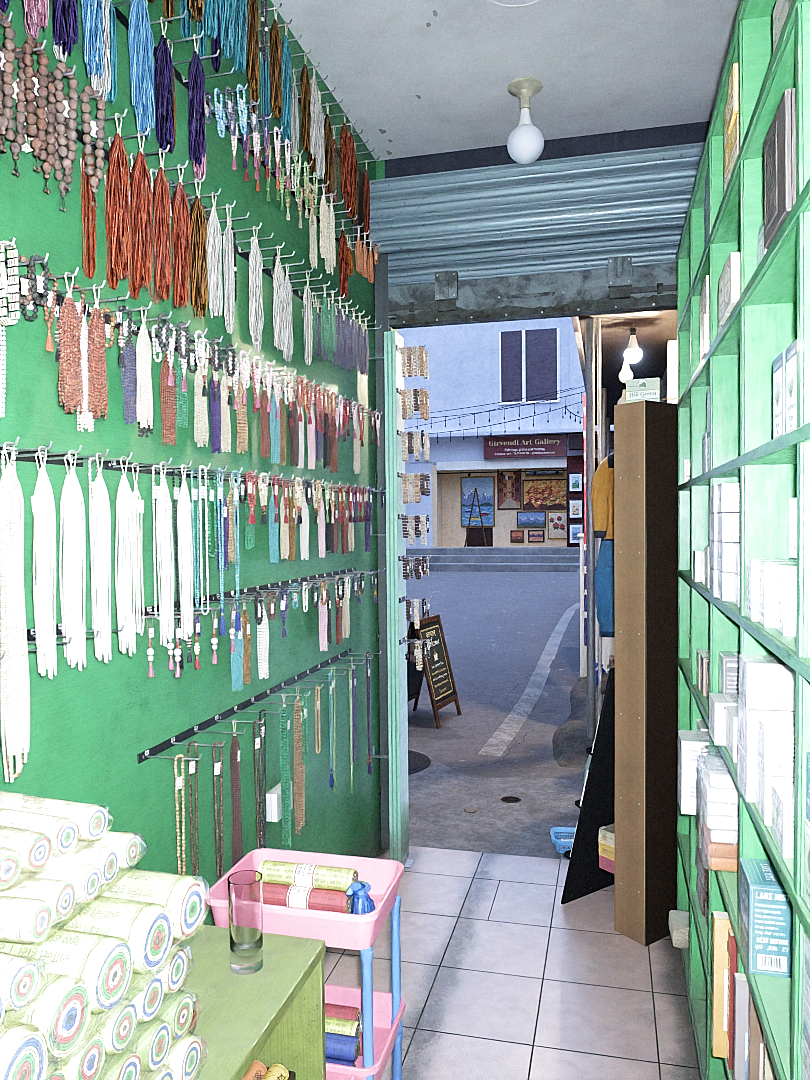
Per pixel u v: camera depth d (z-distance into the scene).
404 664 3.453
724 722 1.661
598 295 3.328
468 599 10.963
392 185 3.256
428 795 4.316
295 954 1.438
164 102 1.699
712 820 1.706
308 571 2.766
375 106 3.109
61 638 1.514
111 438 1.669
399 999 1.728
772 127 1.088
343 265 2.861
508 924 2.922
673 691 2.811
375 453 3.564
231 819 2.194
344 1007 1.696
